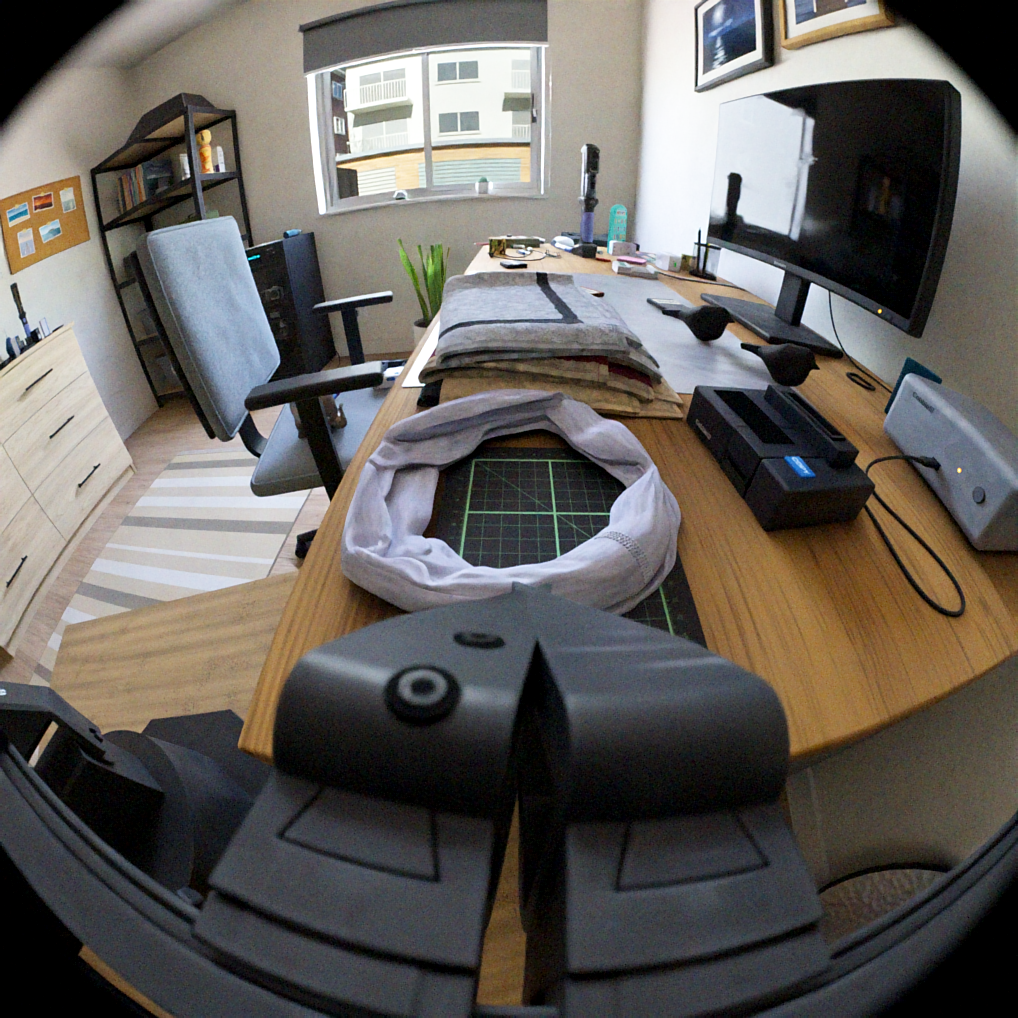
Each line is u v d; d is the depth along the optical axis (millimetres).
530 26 1002
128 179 1095
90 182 918
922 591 164
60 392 966
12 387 693
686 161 1043
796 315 545
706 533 214
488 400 263
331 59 1068
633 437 242
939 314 313
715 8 424
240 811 158
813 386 389
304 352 1979
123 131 930
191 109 876
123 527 1226
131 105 848
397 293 2126
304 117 1314
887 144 195
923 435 241
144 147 1027
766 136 411
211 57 841
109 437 1309
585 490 239
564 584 162
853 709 127
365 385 552
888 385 442
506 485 242
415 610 162
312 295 1946
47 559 939
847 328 540
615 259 1020
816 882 398
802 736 124
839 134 262
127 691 227
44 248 816
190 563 1106
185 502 1339
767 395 265
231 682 252
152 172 1165
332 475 668
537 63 1271
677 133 1040
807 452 218
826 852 423
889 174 219
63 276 1034
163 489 1407
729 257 937
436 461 242
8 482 728
